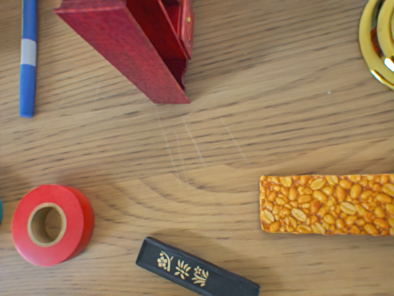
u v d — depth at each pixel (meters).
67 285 0.257
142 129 0.263
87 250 0.257
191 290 0.224
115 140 0.267
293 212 0.213
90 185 0.266
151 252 0.236
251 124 0.243
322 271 0.217
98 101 0.276
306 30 0.245
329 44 0.239
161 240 0.245
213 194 0.241
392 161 0.218
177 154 0.253
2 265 0.272
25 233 0.252
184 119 0.256
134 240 0.250
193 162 0.249
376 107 0.225
